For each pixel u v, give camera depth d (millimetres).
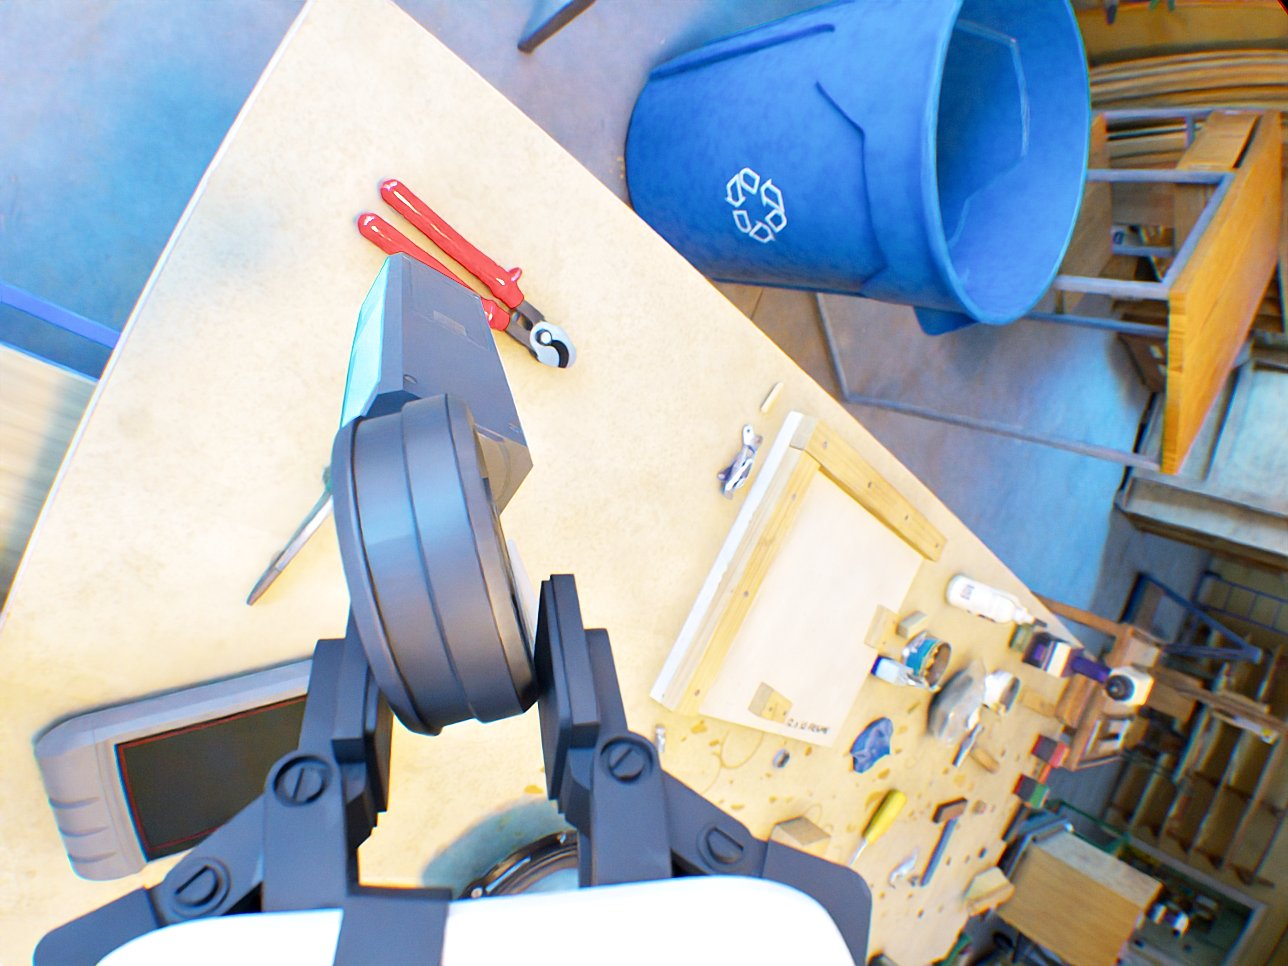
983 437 3005
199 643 477
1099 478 4185
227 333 438
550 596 148
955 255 1471
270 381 462
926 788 1392
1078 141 1285
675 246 1592
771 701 864
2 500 455
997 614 1105
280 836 102
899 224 1078
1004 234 1412
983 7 1205
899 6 1014
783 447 785
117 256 1047
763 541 764
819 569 889
